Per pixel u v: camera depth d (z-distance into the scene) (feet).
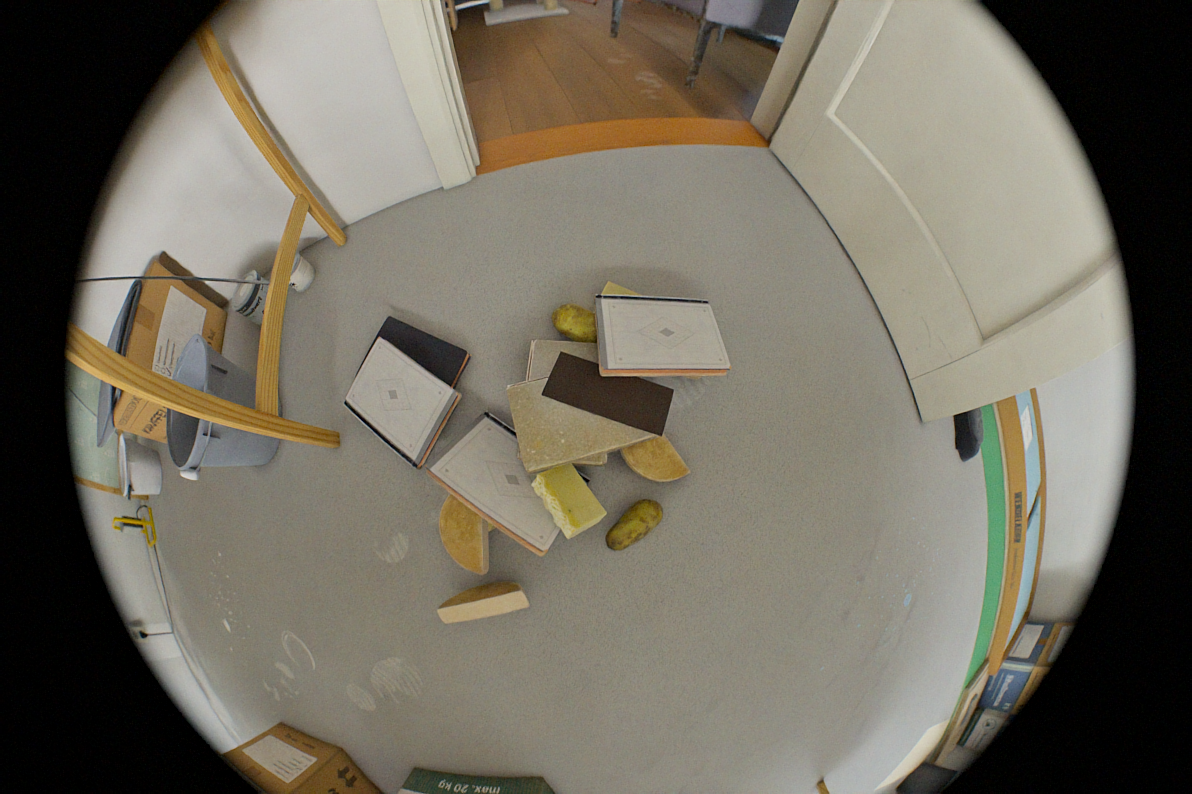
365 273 1.913
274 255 1.824
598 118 2.458
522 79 2.708
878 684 1.180
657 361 1.520
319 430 1.421
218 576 1.109
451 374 1.681
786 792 0.819
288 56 0.546
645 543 1.559
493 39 3.263
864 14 0.664
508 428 1.641
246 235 1.448
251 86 0.520
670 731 1.197
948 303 1.345
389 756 0.901
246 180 1.070
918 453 1.740
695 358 1.555
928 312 1.545
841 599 1.454
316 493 1.494
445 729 1.106
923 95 0.783
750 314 1.943
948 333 1.405
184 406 0.505
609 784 1.015
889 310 1.917
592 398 1.478
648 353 1.538
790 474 1.681
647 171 2.254
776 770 0.975
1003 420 1.787
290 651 1.085
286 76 0.661
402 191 2.020
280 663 1.008
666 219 2.115
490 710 1.203
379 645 1.261
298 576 1.310
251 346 1.717
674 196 2.188
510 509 1.316
